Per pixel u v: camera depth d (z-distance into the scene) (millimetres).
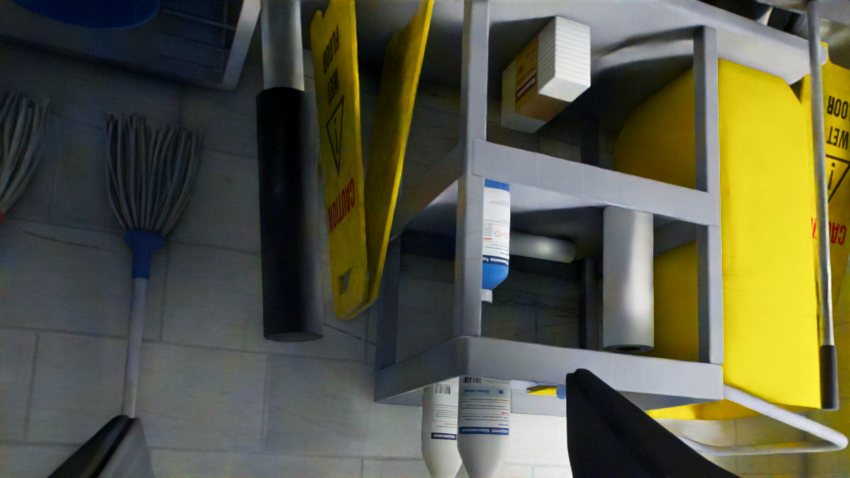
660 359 1377
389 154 1403
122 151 1432
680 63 1675
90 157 1481
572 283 1916
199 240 1547
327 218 1487
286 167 403
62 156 1460
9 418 1369
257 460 1541
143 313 1436
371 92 1750
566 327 1892
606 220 1531
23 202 1422
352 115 1318
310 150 413
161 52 1533
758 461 2100
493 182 1404
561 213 1575
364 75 1748
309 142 412
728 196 1561
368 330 1674
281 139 404
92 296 1451
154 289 1500
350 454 1623
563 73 1504
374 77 1758
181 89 1570
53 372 1408
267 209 402
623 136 1849
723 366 1500
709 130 1501
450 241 1733
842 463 2069
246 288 1575
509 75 1687
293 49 418
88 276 1453
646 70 1706
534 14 1516
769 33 1591
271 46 415
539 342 1854
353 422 1634
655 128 1734
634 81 1752
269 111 407
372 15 1532
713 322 1442
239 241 1581
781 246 1606
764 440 2119
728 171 1570
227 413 1528
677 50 1627
